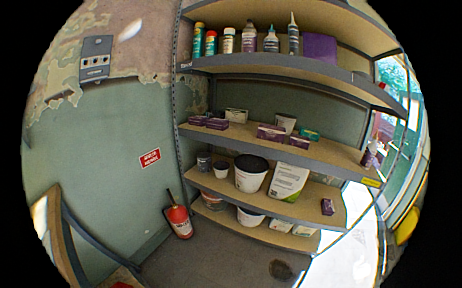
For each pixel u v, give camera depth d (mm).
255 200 711
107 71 249
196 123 731
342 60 418
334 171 388
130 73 388
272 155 506
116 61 297
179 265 649
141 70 432
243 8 367
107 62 231
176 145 775
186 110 819
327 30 314
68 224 134
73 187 228
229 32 436
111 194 428
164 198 808
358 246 496
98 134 338
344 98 529
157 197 743
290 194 650
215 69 729
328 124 663
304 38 370
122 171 485
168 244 801
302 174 581
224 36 454
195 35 504
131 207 550
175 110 661
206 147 1189
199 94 890
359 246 488
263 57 362
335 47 290
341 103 556
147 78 481
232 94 920
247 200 712
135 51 353
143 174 614
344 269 371
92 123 300
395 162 171
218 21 532
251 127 760
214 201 942
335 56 316
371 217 712
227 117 860
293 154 459
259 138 582
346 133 605
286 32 520
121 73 347
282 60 337
